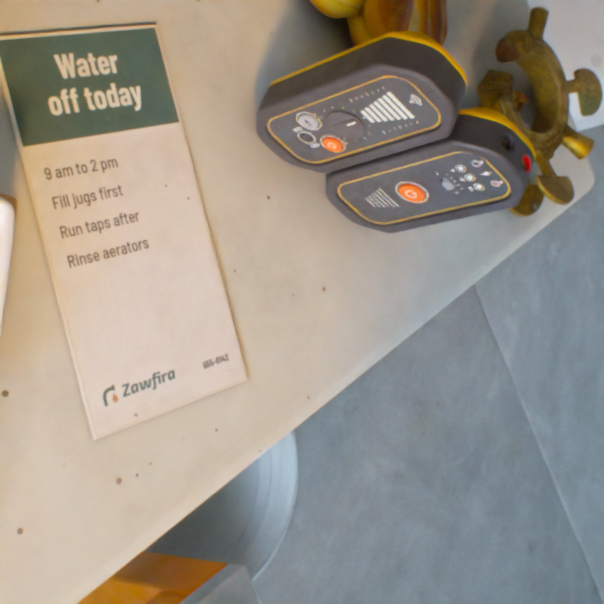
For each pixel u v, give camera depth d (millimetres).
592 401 2110
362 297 670
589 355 2130
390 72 533
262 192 628
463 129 566
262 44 649
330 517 1600
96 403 528
